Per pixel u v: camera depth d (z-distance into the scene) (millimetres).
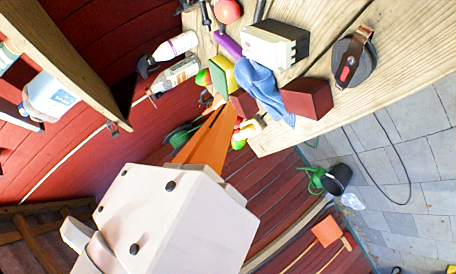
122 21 460
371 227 1726
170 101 1234
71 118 622
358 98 245
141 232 70
